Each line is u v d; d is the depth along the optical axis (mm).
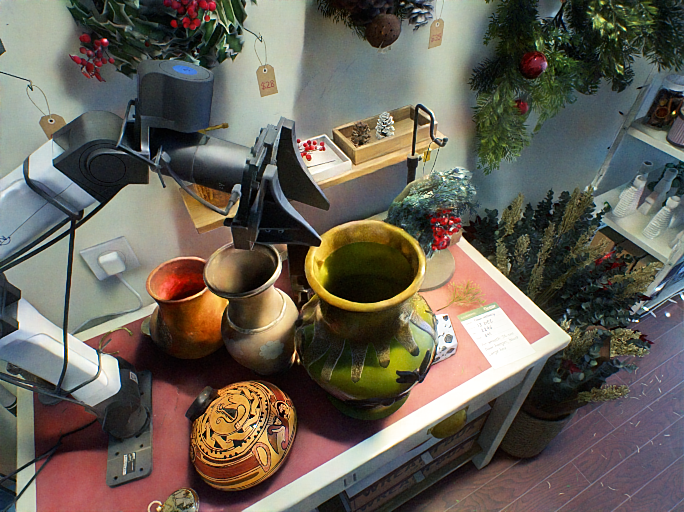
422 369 637
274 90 761
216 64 733
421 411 768
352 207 1114
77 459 736
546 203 1435
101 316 938
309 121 891
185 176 475
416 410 769
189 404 796
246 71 765
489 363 827
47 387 602
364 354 607
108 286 908
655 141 1311
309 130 905
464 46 962
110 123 439
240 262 713
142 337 904
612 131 1501
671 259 1397
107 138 414
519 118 958
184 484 701
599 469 1367
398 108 952
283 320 726
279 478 701
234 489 636
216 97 769
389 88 936
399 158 892
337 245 635
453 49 952
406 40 881
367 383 614
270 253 695
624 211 1532
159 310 791
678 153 1266
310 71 823
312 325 660
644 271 1282
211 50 667
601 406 1507
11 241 445
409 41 886
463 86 1035
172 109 430
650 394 1529
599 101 1348
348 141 867
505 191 1413
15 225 436
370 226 633
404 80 941
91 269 854
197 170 467
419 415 763
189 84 418
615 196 1633
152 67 415
